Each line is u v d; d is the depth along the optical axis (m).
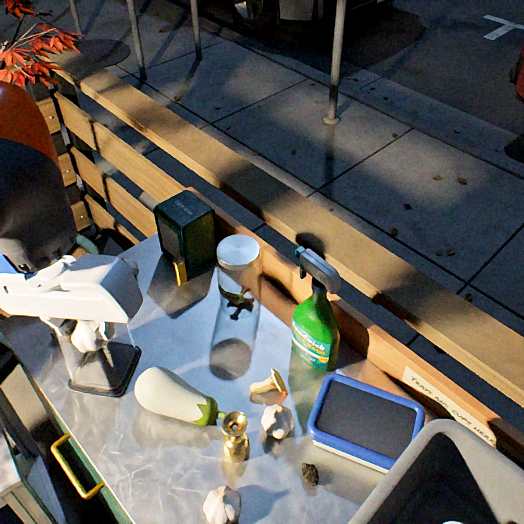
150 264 1.245
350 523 0.708
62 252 0.596
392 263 1.141
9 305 0.677
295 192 1.319
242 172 1.377
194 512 0.840
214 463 0.899
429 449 0.821
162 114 1.589
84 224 2.378
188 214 1.161
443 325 1.018
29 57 1.080
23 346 1.065
